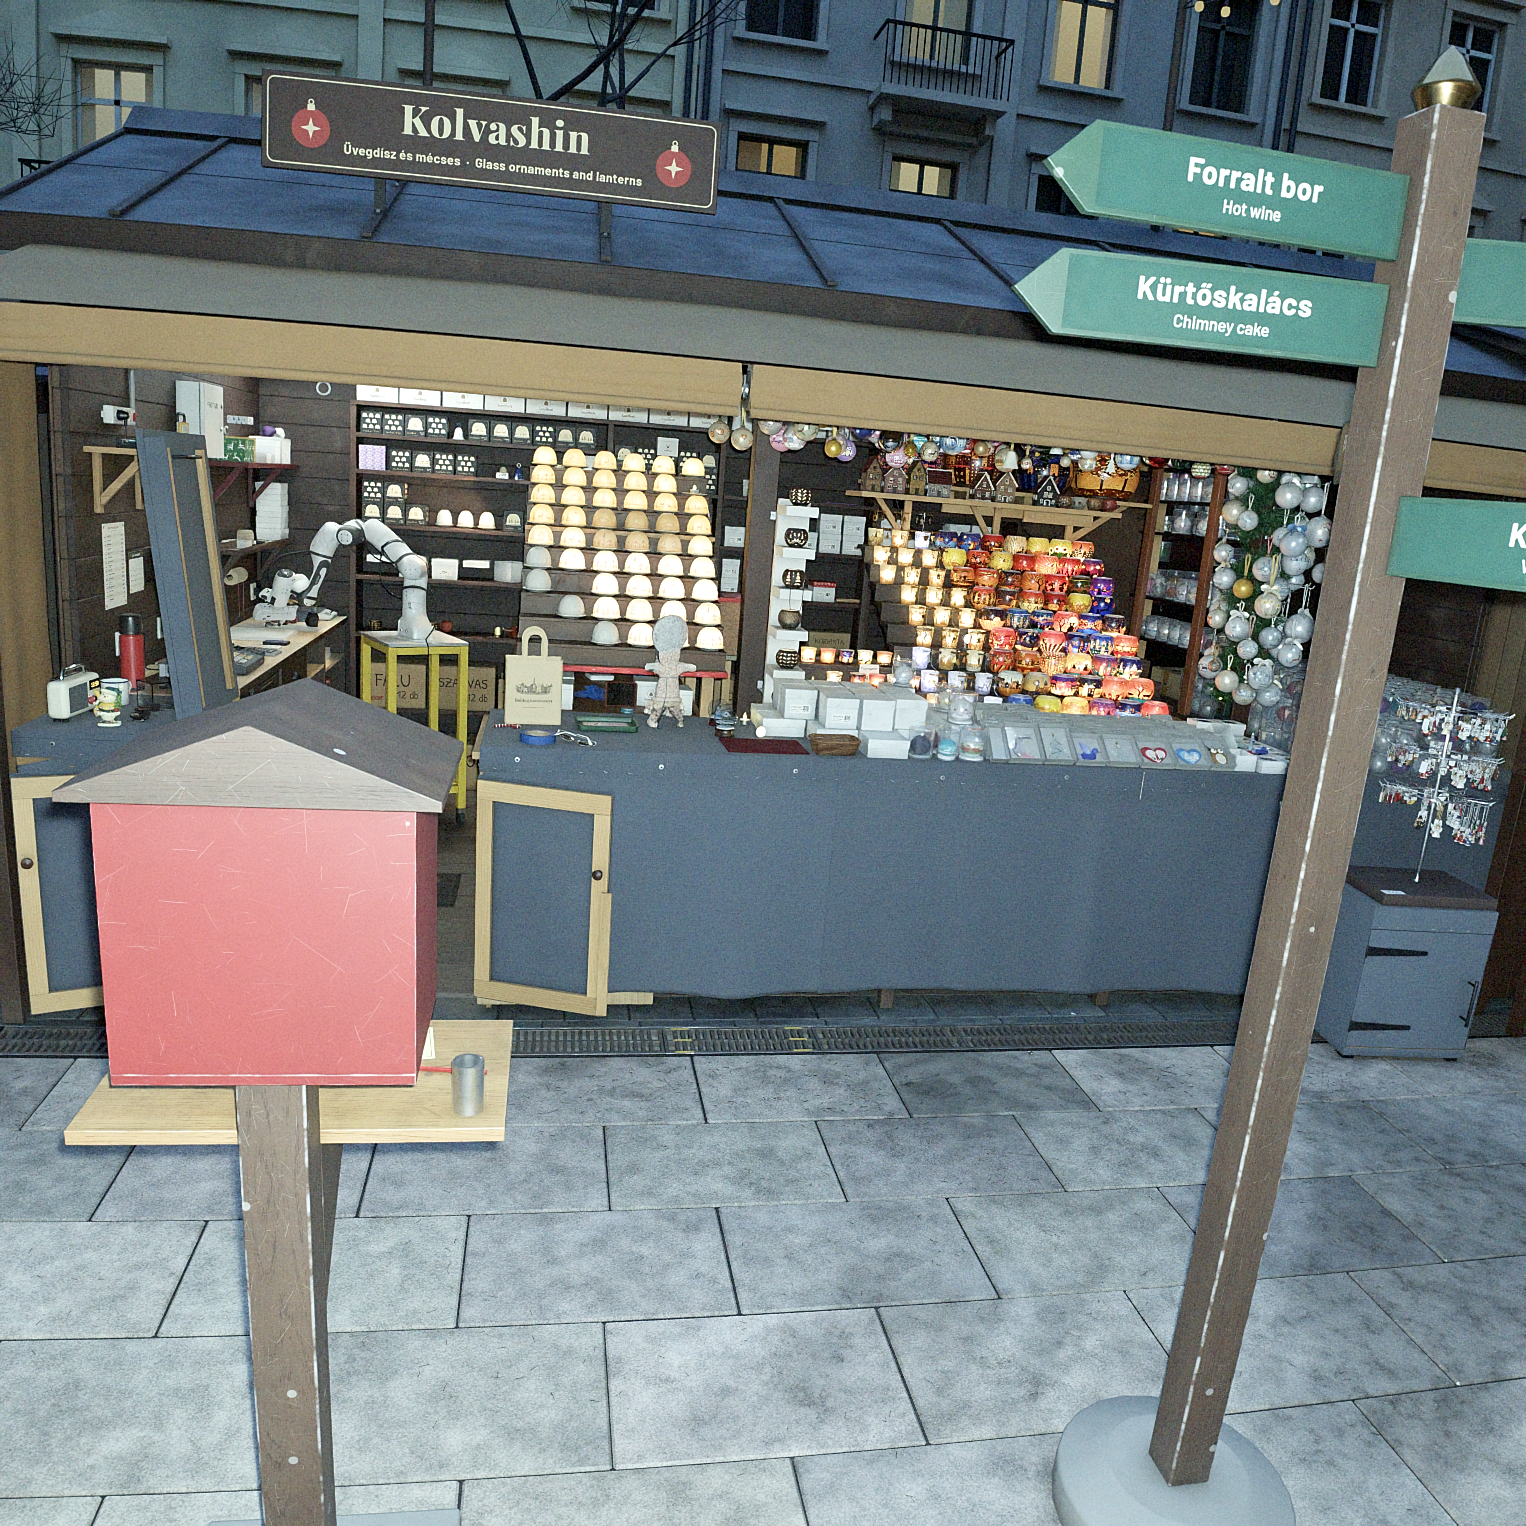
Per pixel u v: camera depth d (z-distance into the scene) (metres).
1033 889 3.948
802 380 3.091
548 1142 3.017
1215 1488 1.935
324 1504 1.475
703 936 3.774
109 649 3.961
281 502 5.786
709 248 3.988
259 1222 1.355
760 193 4.797
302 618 5.793
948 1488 2.023
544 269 3.621
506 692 3.801
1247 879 4.080
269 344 2.841
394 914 1.271
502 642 6.081
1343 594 1.593
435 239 3.598
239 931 1.245
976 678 4.547
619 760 3.567
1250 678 4.350
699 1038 3.664
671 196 3.838
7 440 3.306
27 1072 3.112
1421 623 4.916
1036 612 4.882
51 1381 2.073
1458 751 3.893
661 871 3.702
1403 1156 3.248
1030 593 4.967
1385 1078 3.724
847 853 3.790
